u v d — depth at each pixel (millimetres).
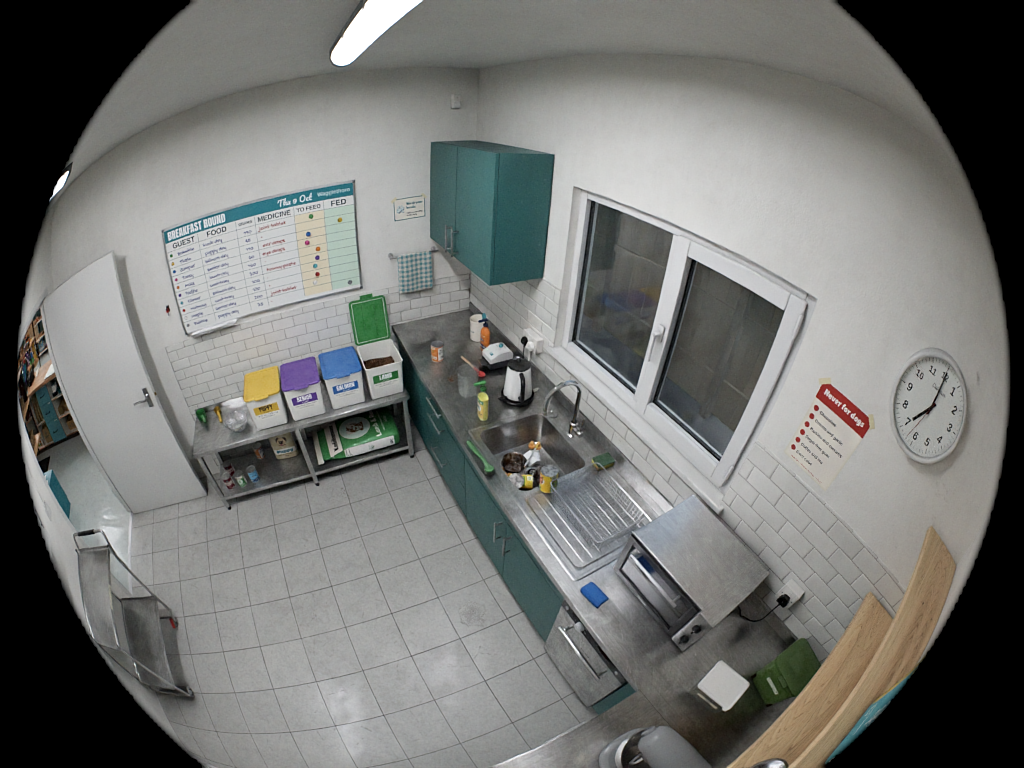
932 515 591
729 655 1131
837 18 185
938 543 516
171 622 1507
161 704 900
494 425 2129
